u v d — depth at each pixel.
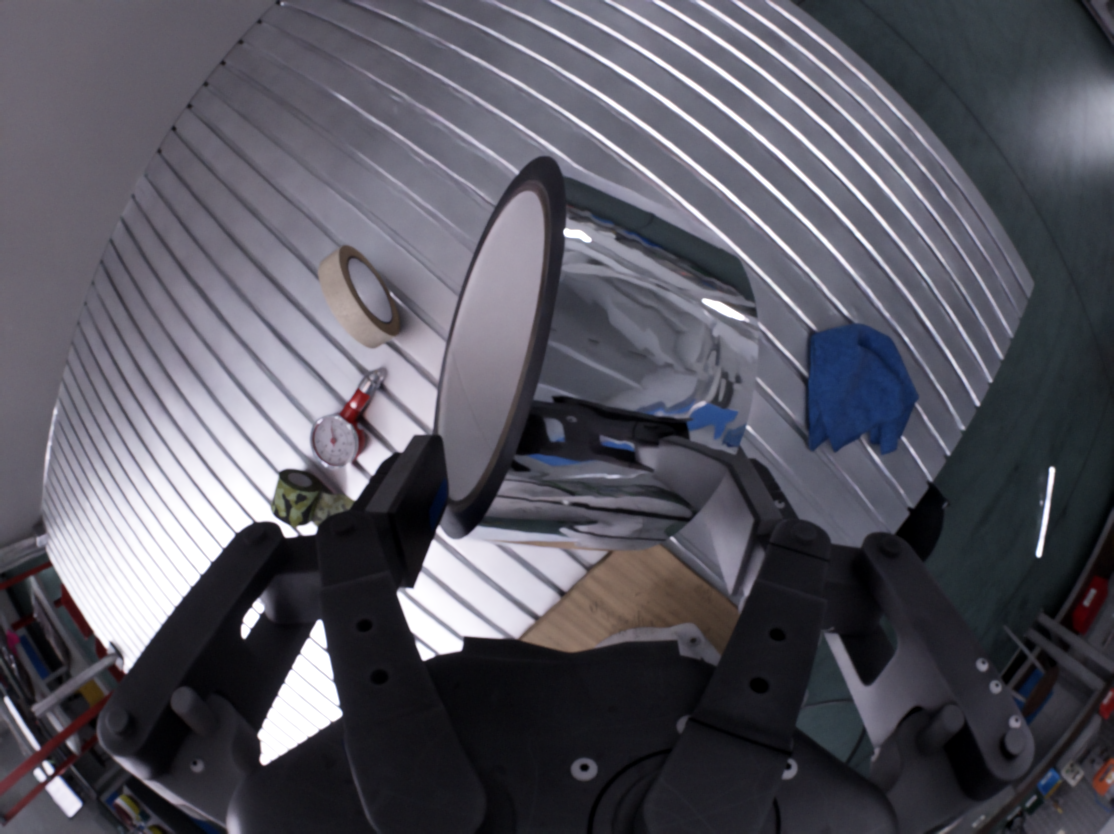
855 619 0.072
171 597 0.562
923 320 0.457
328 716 0.566
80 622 1.416
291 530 0.525
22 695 1.094
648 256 0.089
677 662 0.056
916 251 0.441
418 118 0.456
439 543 0.516
